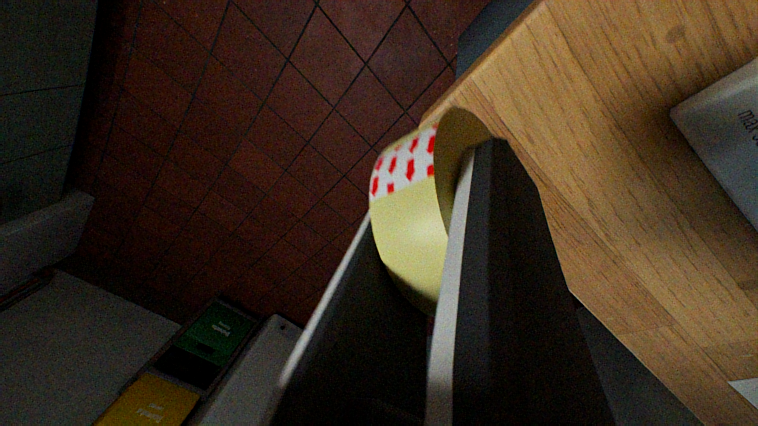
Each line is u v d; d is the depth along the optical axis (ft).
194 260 5.841
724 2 0.463
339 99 3.392
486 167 0.171
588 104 0.555
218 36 3.285
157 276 6.372
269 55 3.280
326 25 3.005
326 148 3.803
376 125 3.484
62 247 5.750
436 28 2.842
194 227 5.251
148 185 4.821
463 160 0.201
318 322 0.174
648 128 0.565
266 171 4.223
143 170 4.648
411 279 0.195
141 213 5.254
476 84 0.563
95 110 4.162
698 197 0.625
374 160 3.769
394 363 0.187
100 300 6.164
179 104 3.859
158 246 5.745
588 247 0.737
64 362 5.513
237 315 6.304
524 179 0.195
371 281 0.195
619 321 0.865
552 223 0.713
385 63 3.084
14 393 5.066
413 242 0.181
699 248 0.690
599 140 0.588
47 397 5.234
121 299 6.357
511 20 0.851
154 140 4.272
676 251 0.703
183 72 3.601
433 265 0.178
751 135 0.488
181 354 6.456
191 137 4.122
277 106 3.599
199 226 5.213
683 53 0.500
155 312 6.582
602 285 0.800
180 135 4.137
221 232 5.213
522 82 0.549
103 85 3.918
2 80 2.922
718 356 0.870
